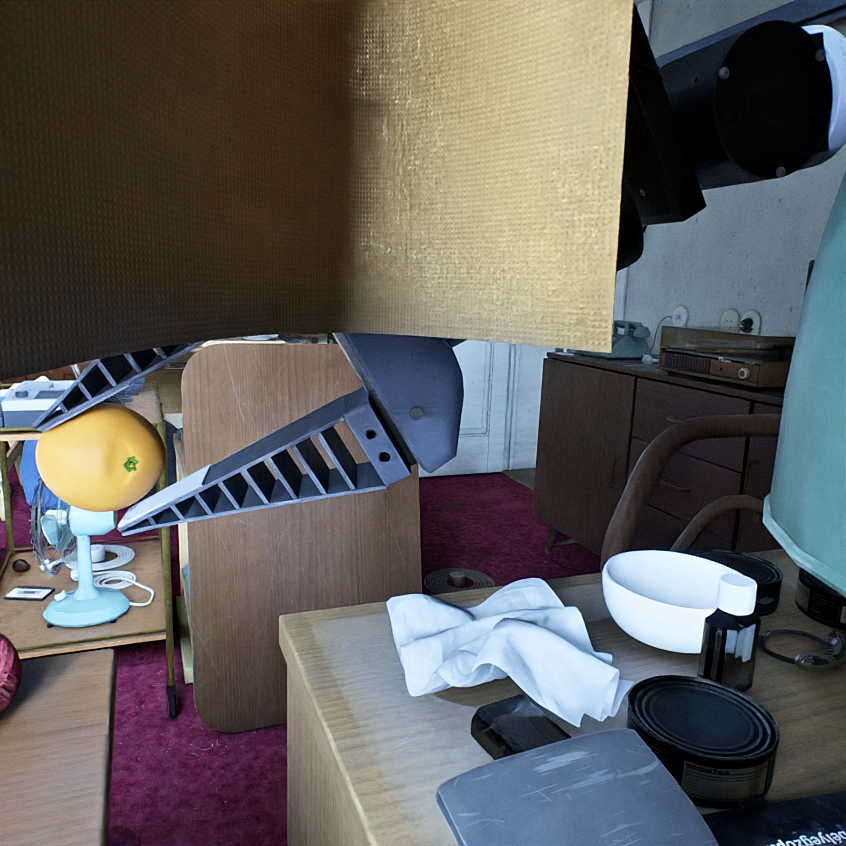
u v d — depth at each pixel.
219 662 1.635
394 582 1.785
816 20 2.055
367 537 1.756
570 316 0.153
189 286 0.135
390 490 1.775
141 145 0.115
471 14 0.163
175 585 2.431
